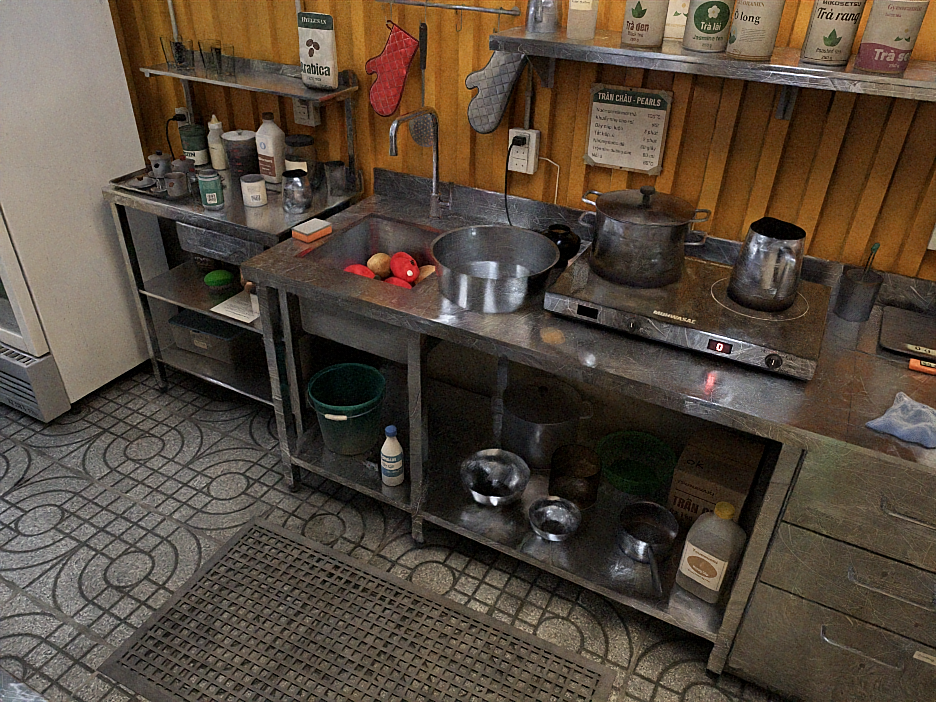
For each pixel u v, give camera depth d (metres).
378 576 2.065
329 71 2.102
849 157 1.710
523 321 1.671
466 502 2.104
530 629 1.937
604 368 1.509
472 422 2.429
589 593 2.043
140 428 2.620
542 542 1.980
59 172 2.329
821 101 1.683
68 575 2.051
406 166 2.323
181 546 2.152
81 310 2.540
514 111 2.059
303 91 2.136
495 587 2.052
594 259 1.722
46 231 2.345
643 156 1.913
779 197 1.827
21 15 2.099
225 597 1.990
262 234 2.092
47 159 2.283
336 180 2.312
